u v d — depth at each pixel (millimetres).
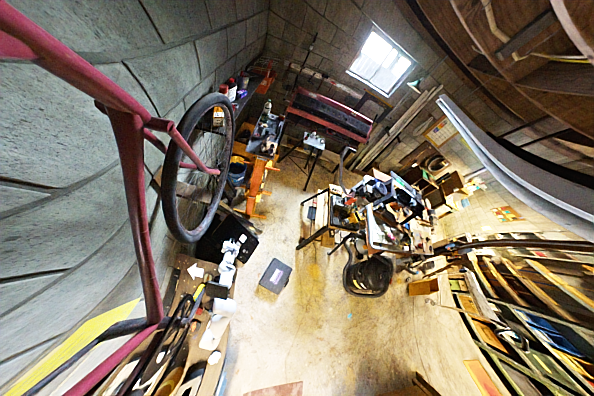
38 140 339
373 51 1676
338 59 1804
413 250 1959
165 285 929
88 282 485
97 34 381
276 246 2263
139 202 239
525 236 2897
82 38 366
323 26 1467
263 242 2216
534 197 507
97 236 454
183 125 337
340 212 1877
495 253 3118
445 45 1549
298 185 2846
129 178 217
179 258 1088
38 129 337
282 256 2234
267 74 1706
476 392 2432
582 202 453
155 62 480
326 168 3286
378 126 2659
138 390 390
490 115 2091
